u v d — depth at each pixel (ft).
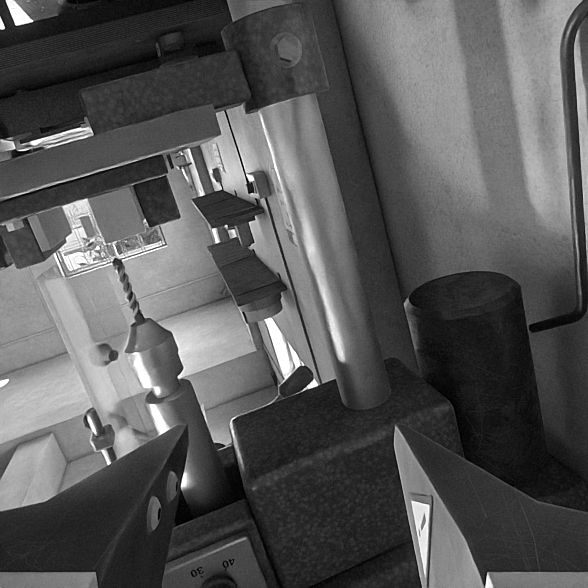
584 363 1.564
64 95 3.981
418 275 2.539
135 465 0.351
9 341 22.386
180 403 1.434
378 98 2.305
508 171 1.603
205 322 21.630
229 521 1.419
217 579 1.368
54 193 1.100
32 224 1.166
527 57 1.368
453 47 1.659
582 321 1.510
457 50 1.644
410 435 0.410
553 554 0.253
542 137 1.414
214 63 1.252
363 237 2.715
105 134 0.996
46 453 12.614
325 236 1.411
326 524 1.468
